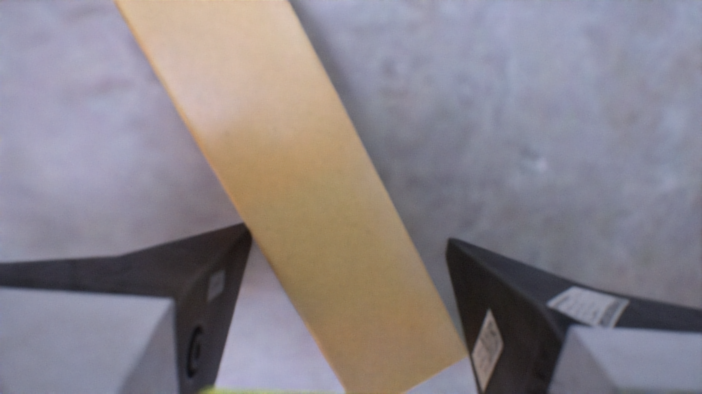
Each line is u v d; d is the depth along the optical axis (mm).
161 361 57
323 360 135
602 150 138
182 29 87
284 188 94
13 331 51
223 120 91
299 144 93
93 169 118
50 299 57
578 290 80
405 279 101
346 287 100
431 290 103
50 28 111
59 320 53
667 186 143
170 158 120
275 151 93
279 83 90
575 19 131
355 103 125
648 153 141
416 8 124
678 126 141
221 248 90
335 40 122
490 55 129
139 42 87
